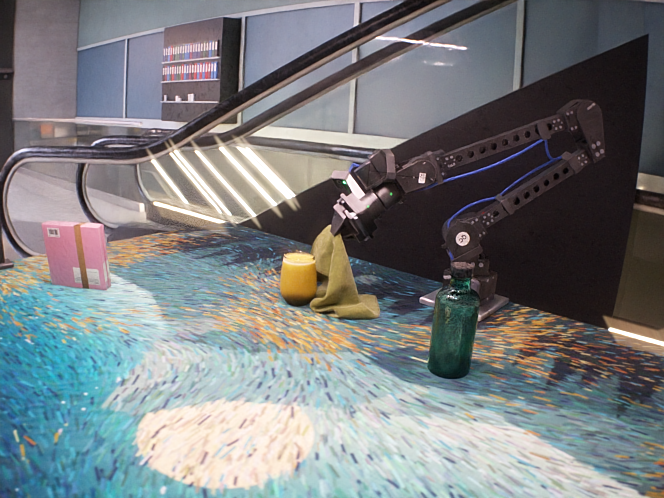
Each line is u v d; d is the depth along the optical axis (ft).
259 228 9.395
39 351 2.732
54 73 30.662
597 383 2.733
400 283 4.331
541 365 2.964
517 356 3.080
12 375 2.430
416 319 3.603
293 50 19.263
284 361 2.915
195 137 9.519
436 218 8.643
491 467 2.040
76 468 1.831
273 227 9.330
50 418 2.129
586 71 7.490
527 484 1.918
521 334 3.404
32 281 3.810
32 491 1.642
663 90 11.440
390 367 2.909
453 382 2.761
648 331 8.328
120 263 4.417
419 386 2.711
